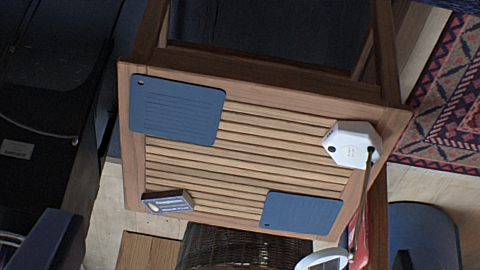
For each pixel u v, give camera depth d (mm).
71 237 93
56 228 94
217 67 1105
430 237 2062
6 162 1354
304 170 1270
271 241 1790
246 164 1269
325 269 994
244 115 1139
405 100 1718
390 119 1097
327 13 1476
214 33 1581
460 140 1830
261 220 1448
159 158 1288
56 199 1318
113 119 1920
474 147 1851
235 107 1121
